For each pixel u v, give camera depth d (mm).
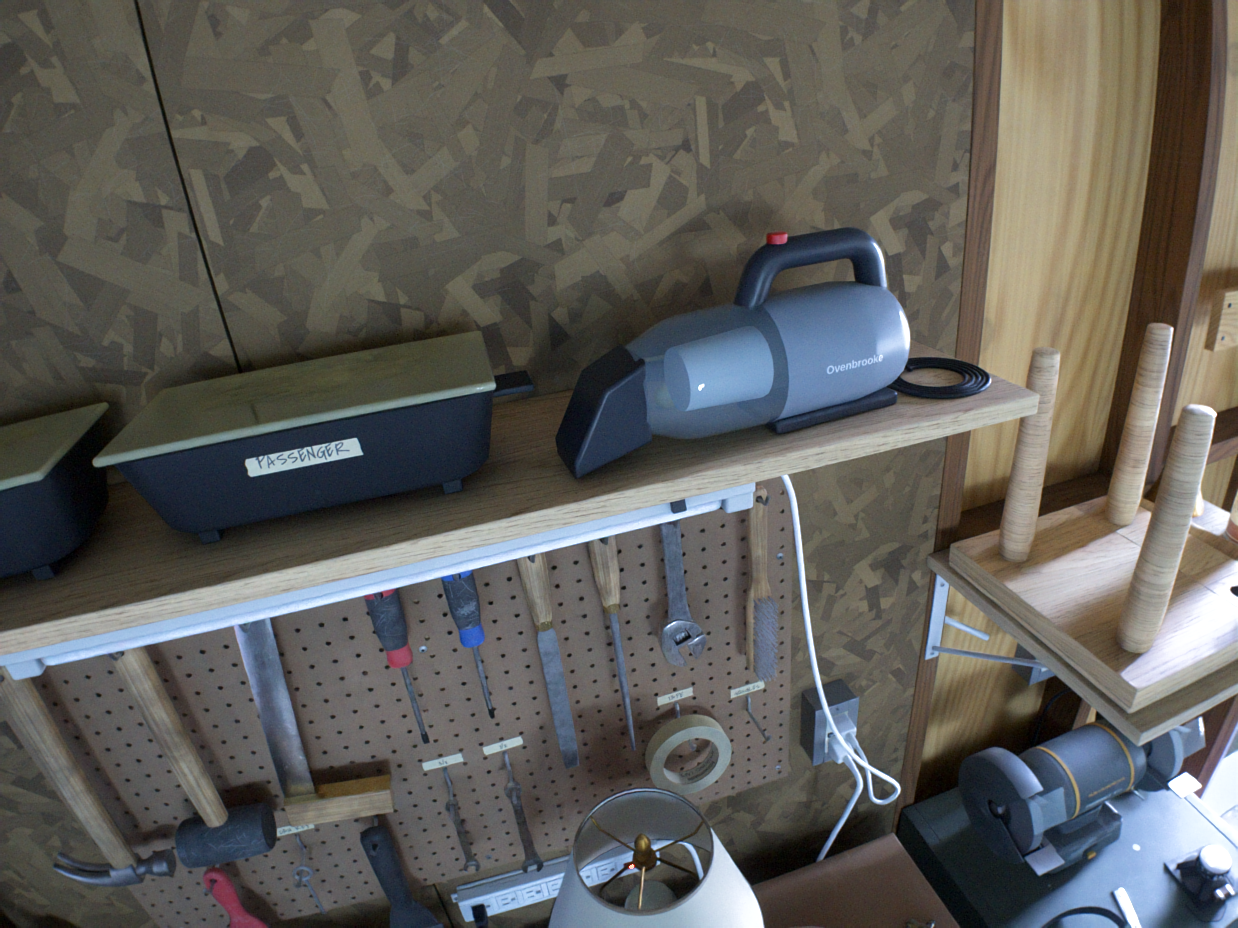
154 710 659
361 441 484
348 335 642
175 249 574
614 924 633
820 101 667
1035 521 831
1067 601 779
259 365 632
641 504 521
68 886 813
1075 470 1099
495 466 575
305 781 759
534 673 829
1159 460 1023
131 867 723
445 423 493
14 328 559
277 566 472
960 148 725
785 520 835
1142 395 818
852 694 984
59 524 473
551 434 621
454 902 1000
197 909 853
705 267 706
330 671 754
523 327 682
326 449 479
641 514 554
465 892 974
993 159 741
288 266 605
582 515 511
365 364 557
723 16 613
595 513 513
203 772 708
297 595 504
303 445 475
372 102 570
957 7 661
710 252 701
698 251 698
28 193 523
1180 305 907
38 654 468
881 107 685
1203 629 702
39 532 462
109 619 447
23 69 485
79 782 671
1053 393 759
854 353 539
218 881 782
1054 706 1312
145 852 791
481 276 652
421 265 634
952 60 683
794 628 946
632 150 642
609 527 562
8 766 722
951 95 698
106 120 519
